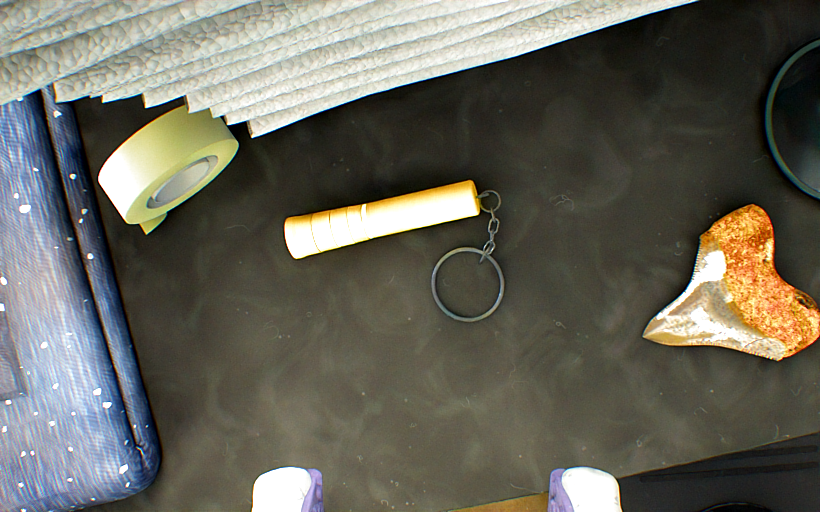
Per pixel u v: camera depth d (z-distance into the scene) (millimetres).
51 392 368
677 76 350
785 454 1149
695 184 353
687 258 356
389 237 378
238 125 386
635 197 358
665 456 364
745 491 1165
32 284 365
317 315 387
